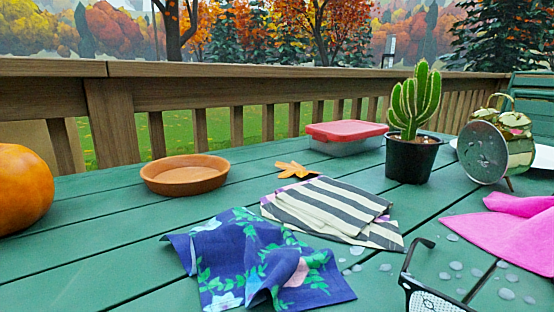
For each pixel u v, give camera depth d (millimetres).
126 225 358
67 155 674
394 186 502
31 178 328
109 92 640
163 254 304
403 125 510
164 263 290
